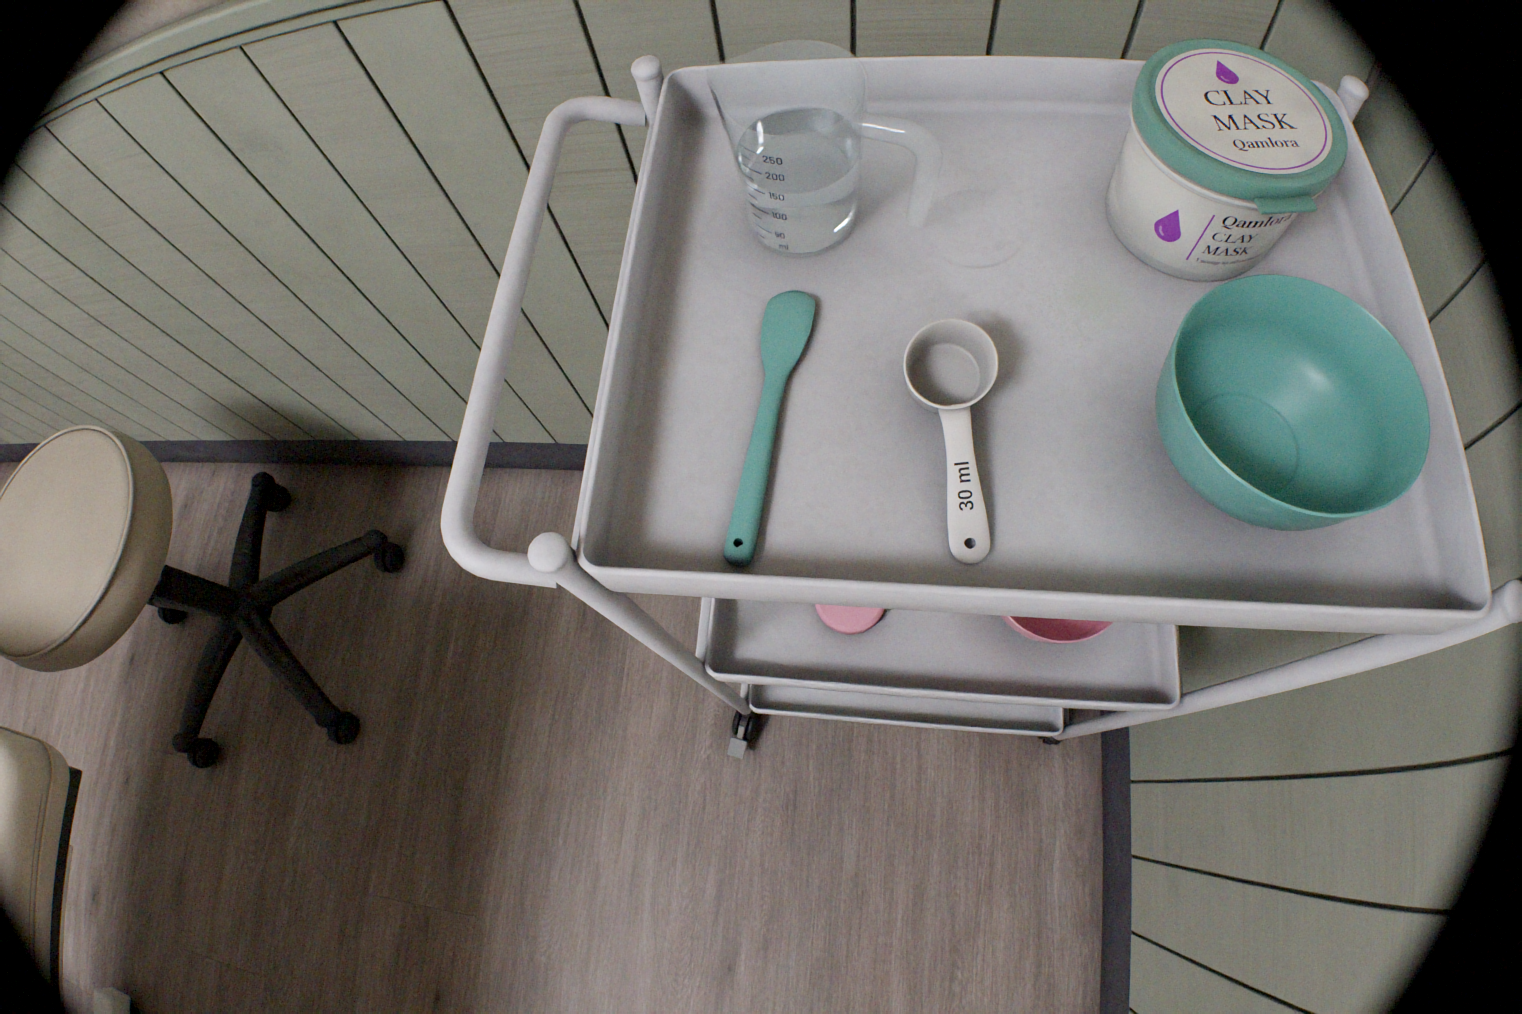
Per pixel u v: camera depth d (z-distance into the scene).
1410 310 0.312
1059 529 0.333
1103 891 0.936
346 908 1.086
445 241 0.711
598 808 1.084
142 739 1.240
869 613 0.659
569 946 1.023
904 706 0.976
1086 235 0.383
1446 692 0.372
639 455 0.379
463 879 1.077
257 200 0.661
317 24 0.469
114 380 1.071
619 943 1.015
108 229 0.703
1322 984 0.448
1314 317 0.302
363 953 1.059
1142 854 0.818
